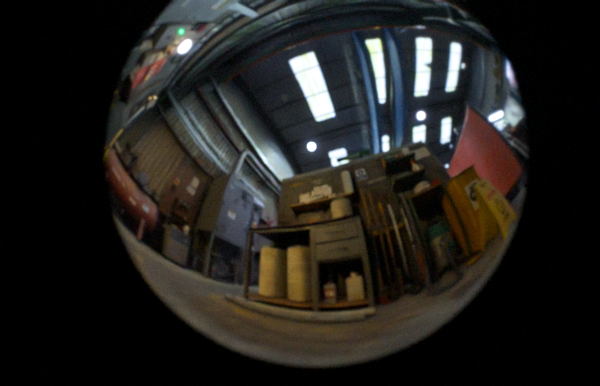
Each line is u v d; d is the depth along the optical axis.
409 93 6.607
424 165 1.790
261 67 5.138
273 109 7.028
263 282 0.956
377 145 6.097
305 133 8.790
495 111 2.011
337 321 0.392
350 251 0.944
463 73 4.846
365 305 0.661
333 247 1.014
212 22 0.799
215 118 3.468
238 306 0.496
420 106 7.621
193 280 0.639
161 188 1.502
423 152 1.949
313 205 1.902
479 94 4.353
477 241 0.439
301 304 0.675
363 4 2.251
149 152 1.328
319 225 1.204
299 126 8.232
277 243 1.676
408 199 1.170
